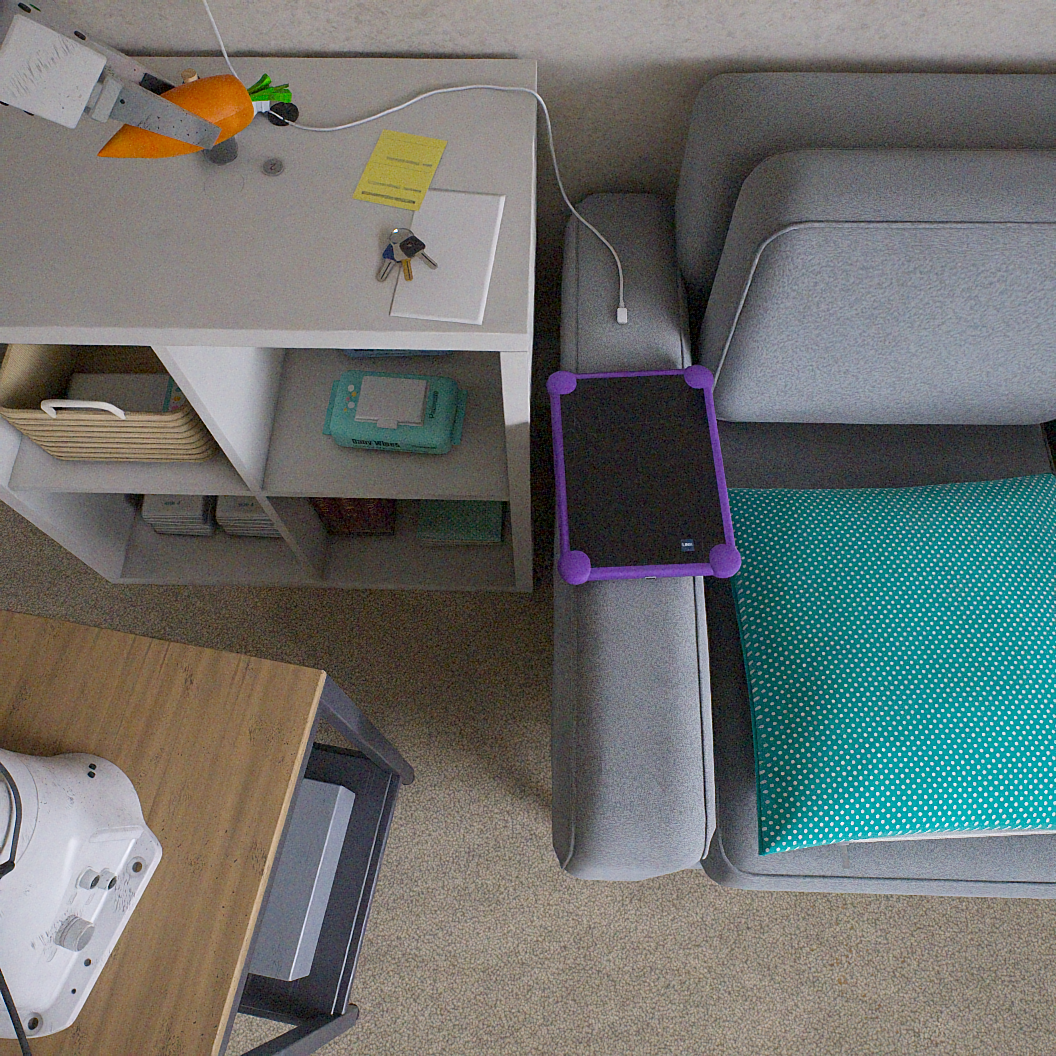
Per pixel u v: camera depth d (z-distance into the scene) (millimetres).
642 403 997
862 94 963
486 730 1460
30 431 1143
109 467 1226
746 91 969
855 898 1348
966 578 960
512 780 1427
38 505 1292
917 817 883
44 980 678
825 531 994
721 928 1334
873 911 1340
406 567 1548
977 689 909
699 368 1015
